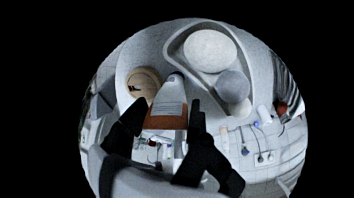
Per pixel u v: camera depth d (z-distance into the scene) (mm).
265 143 227
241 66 56
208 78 102
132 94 98
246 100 102
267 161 186
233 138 393
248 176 250
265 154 208
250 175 243
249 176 245
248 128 327
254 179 214
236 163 335
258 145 247
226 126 338
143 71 59
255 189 177
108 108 285
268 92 82
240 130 340
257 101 134
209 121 293
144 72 62
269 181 128
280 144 140
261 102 131
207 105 190
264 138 237
